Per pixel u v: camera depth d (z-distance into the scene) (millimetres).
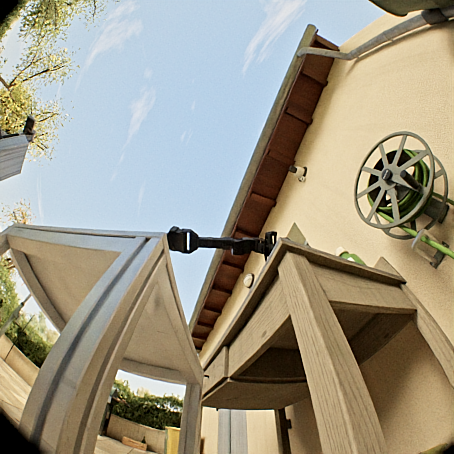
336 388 113
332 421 88
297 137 2039
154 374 365
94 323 96
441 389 132
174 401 2554
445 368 141
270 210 2395
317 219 1255
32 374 953
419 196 389
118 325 112
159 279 214
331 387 119
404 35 484
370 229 747
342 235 940
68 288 274
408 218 387
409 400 207
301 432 471
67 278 261
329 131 1425
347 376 125
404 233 549
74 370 56
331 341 169
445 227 369
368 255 710
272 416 719
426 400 151
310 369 159
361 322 483
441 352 181
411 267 472
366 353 424
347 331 497
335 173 1188
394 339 413
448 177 375
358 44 1078
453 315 240
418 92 501
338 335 180
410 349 331
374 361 437
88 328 96
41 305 264
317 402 120
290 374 418
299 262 321
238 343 421
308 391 472
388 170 484
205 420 1567
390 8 269
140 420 1855
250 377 386
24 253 239
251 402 498
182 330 288
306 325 207
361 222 822
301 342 199
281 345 498
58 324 308
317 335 179
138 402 2162
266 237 666
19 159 465
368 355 412
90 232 224
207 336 3494
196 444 203
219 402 495
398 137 657
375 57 839
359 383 116
